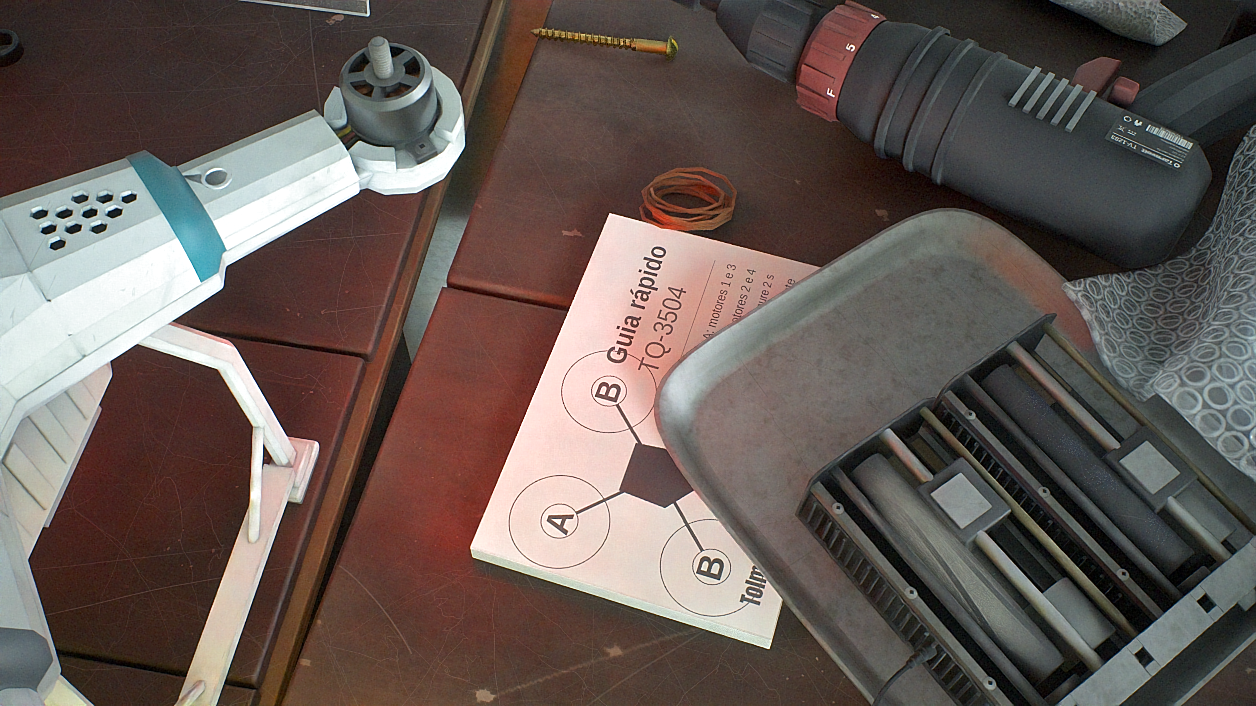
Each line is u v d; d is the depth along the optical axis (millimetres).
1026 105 515
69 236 342
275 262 542
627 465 484
